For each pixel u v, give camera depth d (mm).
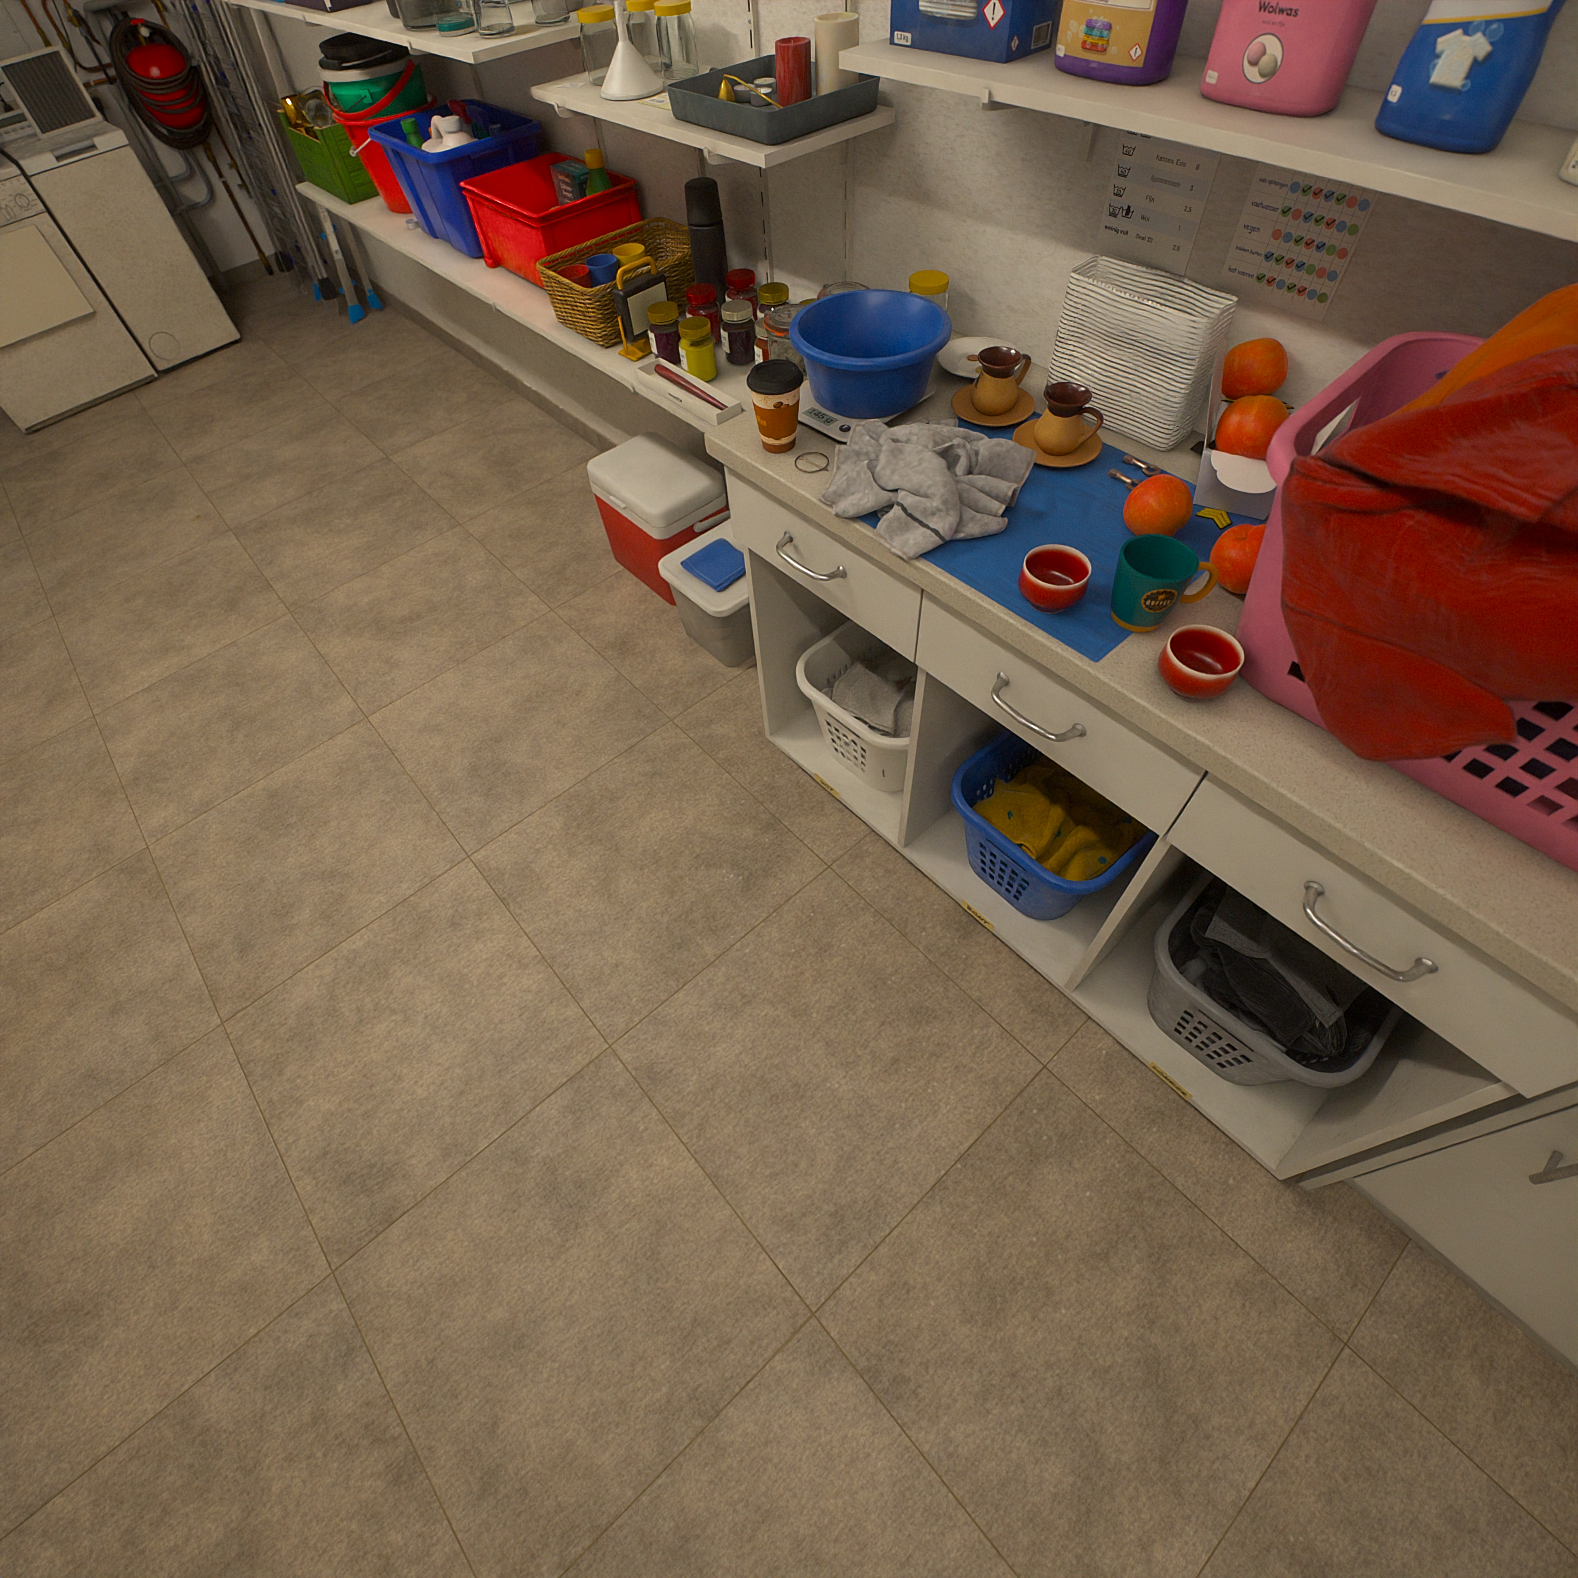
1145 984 1505
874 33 1206
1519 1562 1065
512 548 2581
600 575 2470
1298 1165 1242
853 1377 1255
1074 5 839
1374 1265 1293
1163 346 1140
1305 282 972
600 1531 1159
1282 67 741
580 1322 1321
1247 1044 1194
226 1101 1574
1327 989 1204
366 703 2207
